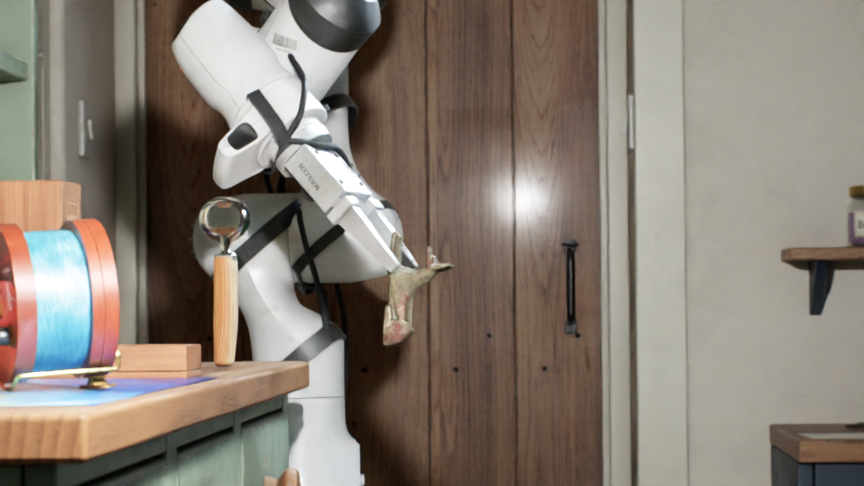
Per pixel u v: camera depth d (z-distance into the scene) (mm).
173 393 1747
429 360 4137
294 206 2934
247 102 2482
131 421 1558
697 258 3637
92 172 3909
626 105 4070
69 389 1788
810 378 3626
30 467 1432
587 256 4118
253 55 2502
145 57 4149
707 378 3633
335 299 4137
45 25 3654
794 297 3629
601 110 4099
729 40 3639
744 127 3636
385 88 4139
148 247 4154
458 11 4135
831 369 3624
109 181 4059
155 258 4153
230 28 2514
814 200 3630
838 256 3496
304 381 2648
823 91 3632
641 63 3631
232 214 2945
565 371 4116
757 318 3631
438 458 4124
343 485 2937
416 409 4128
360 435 4131
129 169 4108
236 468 2242
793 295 3629
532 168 4125
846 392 3623
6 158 2664
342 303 3036
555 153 4123
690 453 3633
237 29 2516
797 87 3634
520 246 4123
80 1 3824
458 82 4133
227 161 2454
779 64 3635
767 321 3630
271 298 2930
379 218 2483
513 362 4121
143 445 1740
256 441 2387
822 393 3625
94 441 1431
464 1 4135
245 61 2497
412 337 4130
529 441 4117
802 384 3626
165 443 1839
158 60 4158
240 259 2932
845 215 3627
